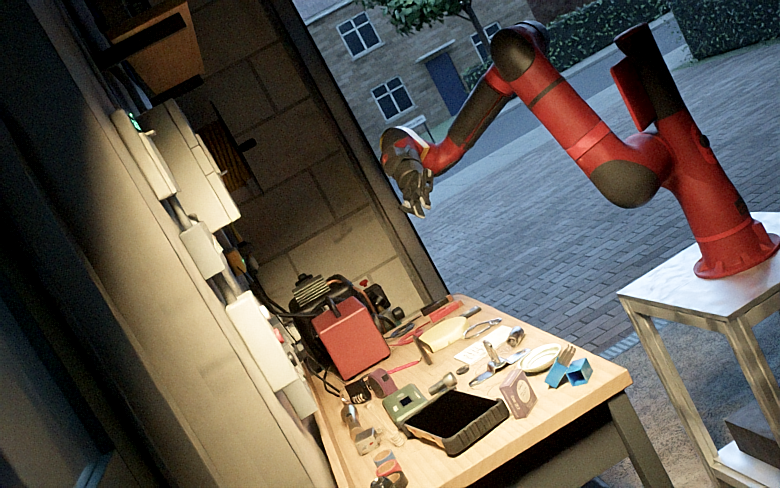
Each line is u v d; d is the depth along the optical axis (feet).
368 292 9.065
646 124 5.992
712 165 6.122
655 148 6.025
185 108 9.368
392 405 5.765
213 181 5.253
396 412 5.594
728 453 7.143
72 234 3.685
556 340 5.641
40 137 3.630
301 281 8.908
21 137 3.616
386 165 6.581
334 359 7.172
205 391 3.844
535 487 4.730
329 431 5.747
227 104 9.450
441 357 6.566
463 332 6.792
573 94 5.867
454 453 4.722
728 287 5.948
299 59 9.249
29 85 3.606
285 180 9.638
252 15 9.425
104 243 3.713
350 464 5.456
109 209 3.706
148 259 3.753
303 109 9.611
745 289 5.770
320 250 9.770
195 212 5.247
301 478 3.958
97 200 3.694
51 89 3.624
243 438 3.893
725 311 5.607
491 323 6.613
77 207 3.680
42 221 3.518
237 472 3.900
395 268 9.951
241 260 7.144
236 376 3.865
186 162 5.214
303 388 5.282
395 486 4.676
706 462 7.183
